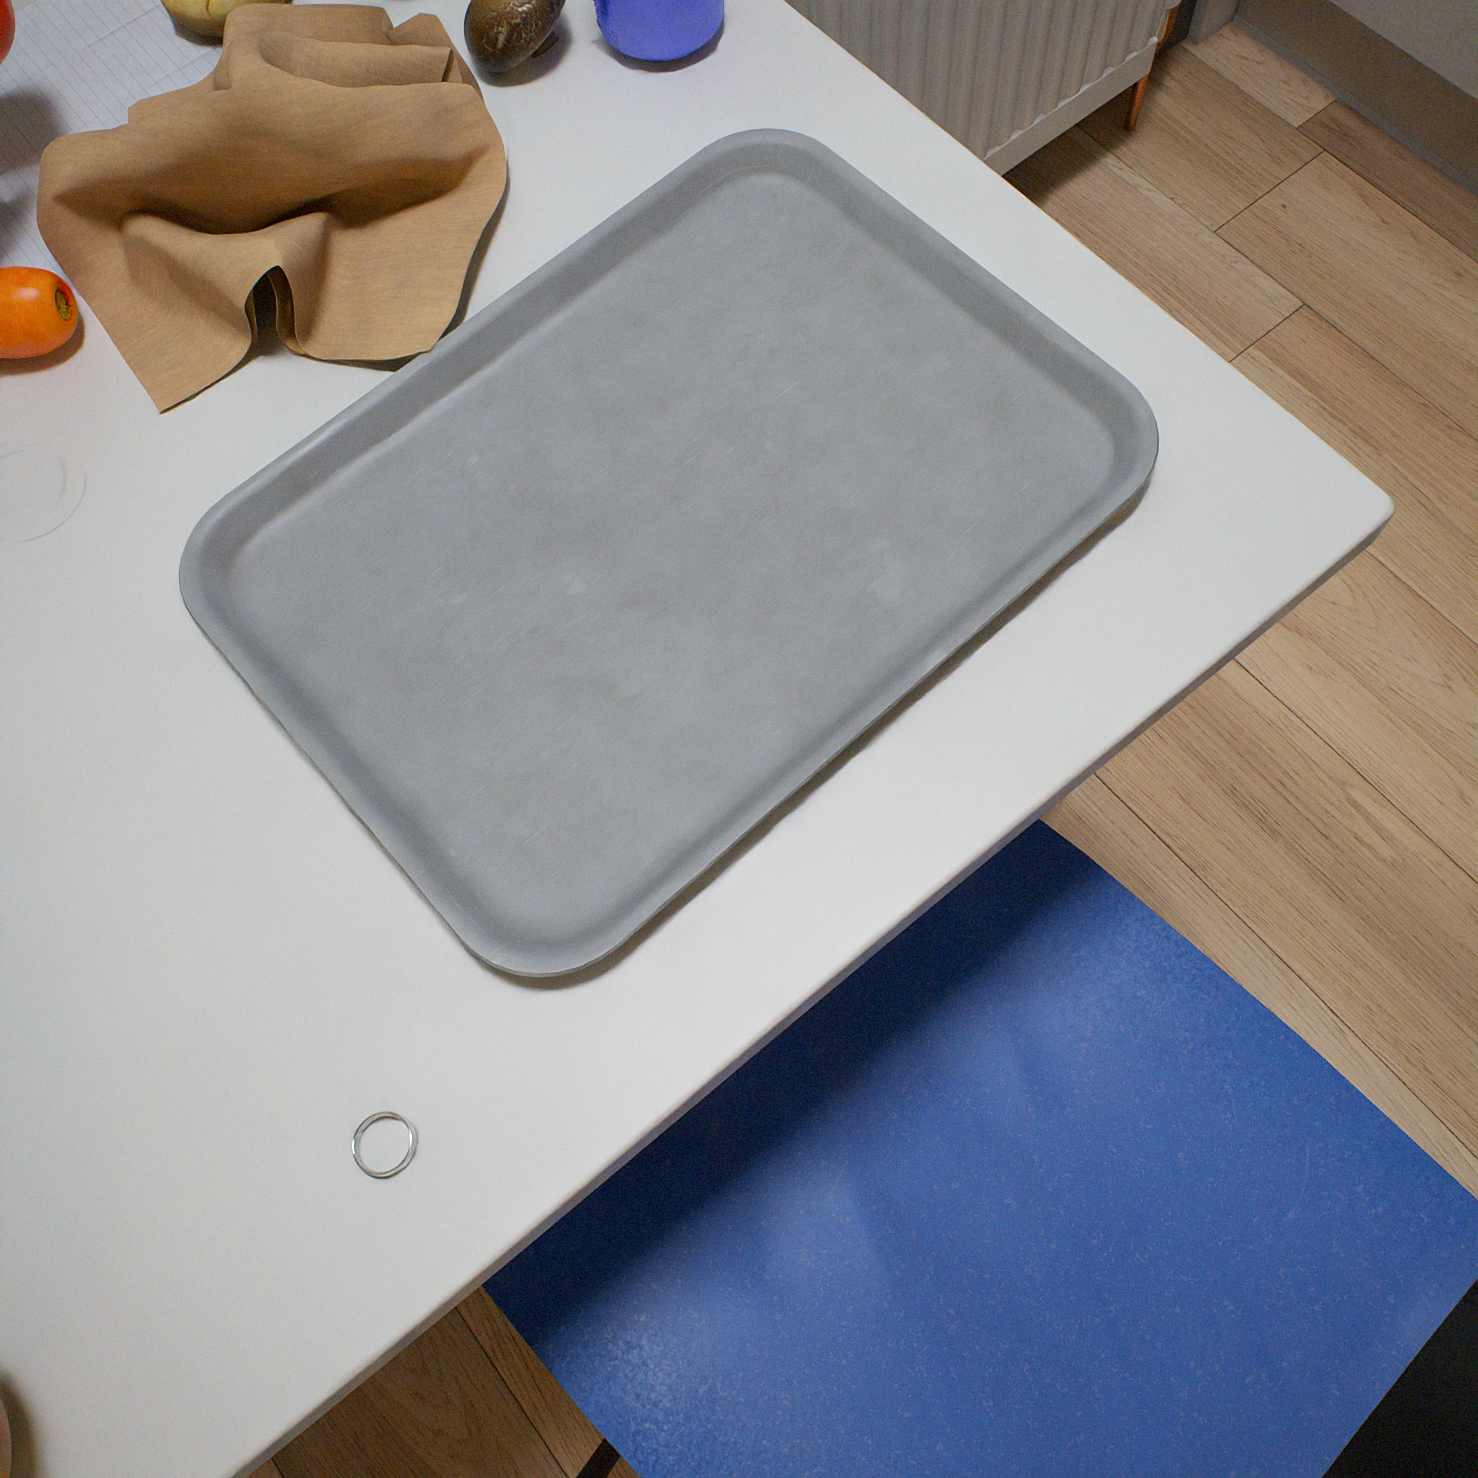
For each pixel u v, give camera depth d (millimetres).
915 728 534
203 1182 486
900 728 535
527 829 526
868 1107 743
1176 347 595
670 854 517
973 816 518
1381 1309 685
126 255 642
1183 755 1289
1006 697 536
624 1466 1090
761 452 586
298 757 548
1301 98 1594
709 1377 692
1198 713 1304
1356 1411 666
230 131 583
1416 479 1386
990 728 532
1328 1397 674
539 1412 1110
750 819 504
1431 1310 677
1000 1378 693
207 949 520
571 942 502
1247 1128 725
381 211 656
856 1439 682
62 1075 505
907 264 617
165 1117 496
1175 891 1239
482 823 528
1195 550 556
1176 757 1288
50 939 526
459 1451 1103
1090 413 580
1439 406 1418
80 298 651
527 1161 481
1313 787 1268
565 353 614
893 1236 719
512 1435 1105
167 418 619
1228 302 1487
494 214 653
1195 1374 686
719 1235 720
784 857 517
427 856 515
